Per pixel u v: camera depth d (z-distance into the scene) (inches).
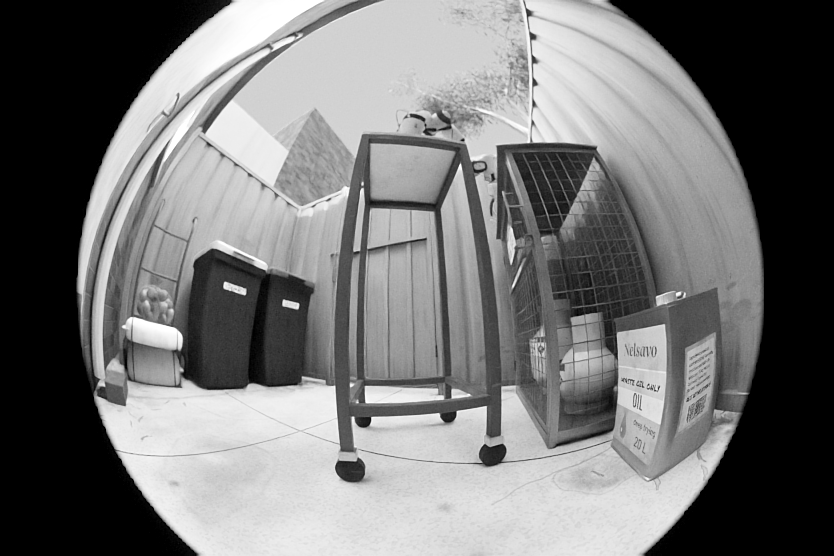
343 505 9.93
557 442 17.01
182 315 34.84
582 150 22.74
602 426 14.87
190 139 27.00
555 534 4.67
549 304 20.48
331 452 19.01
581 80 16.32
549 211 41.58
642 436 7.31
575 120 25.54
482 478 14.00
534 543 4.61
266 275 52.04
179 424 10.50
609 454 10.58
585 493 7.31
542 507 7.90
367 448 21.34
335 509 9.22
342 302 17.74
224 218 50.58
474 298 56.64
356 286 68.36
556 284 50.67
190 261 38.46
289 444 18.63
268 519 5.55
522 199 24.06
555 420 17.19
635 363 10.99
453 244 62.06
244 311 42.23
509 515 8.16
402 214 69.91
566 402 23.61
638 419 8.69
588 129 22.94
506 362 50.25
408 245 65.60
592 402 19.67
